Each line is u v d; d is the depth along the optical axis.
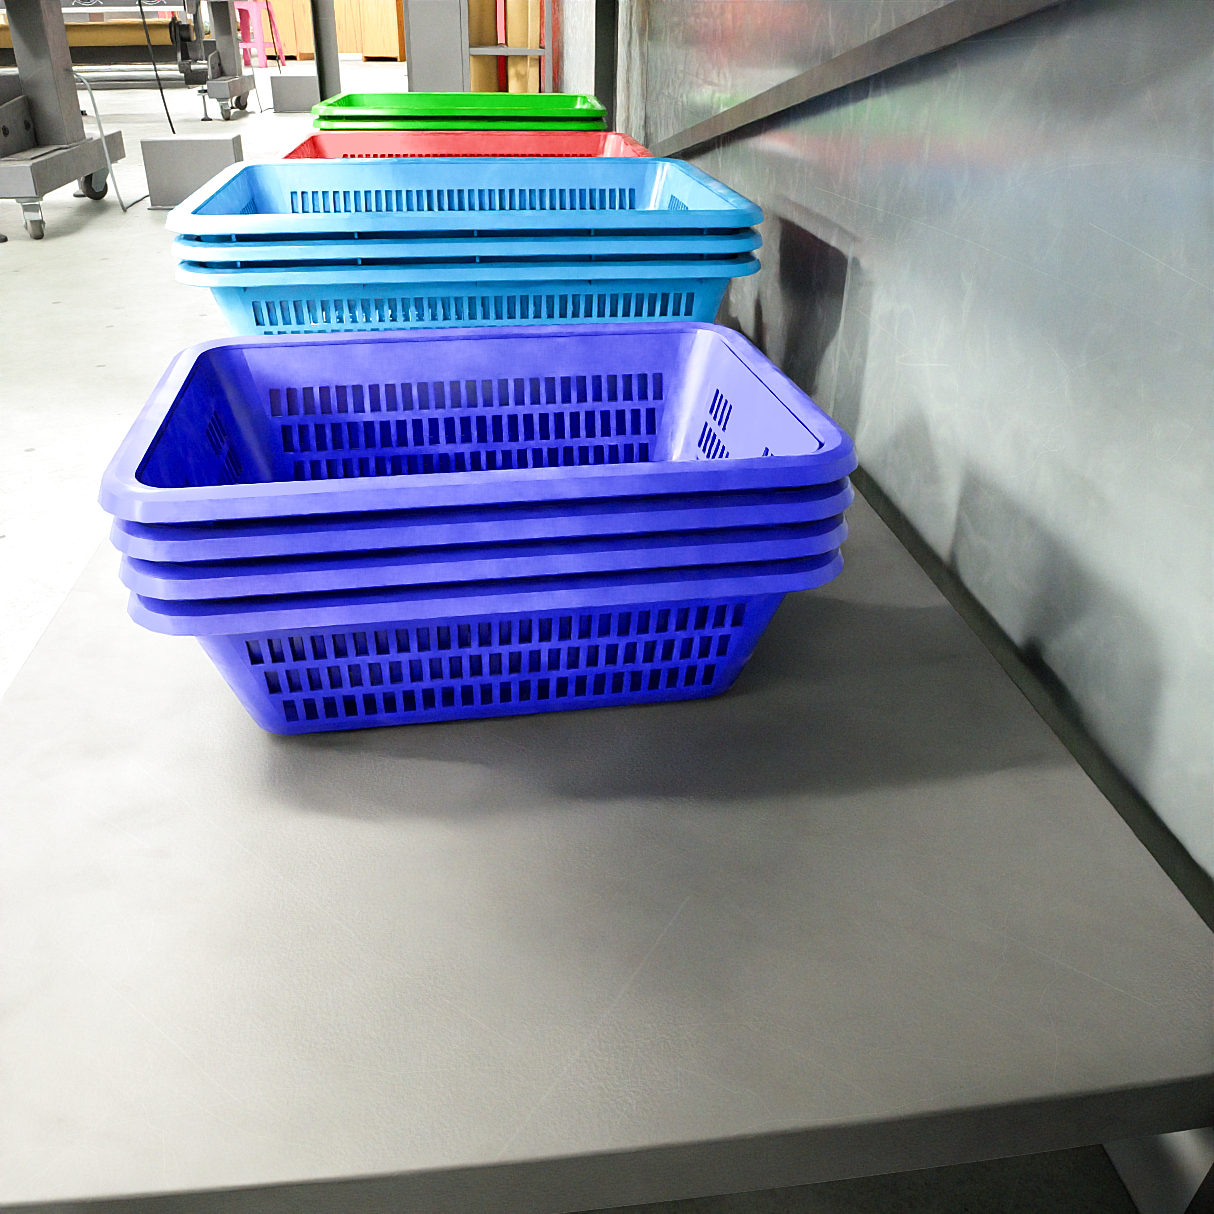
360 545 0.359
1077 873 0.378
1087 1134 0.311
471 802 0.407
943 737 0.449
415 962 0.338
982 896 0.368
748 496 0.384
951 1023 0.321
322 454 0.517
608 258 0.706
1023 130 0.515
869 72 0.643
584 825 0.397
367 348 0.507
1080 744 0.495
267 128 3.910
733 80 1.064
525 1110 0.293
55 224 2.186
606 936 0.350
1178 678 0.420
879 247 0.709
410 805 0.405
